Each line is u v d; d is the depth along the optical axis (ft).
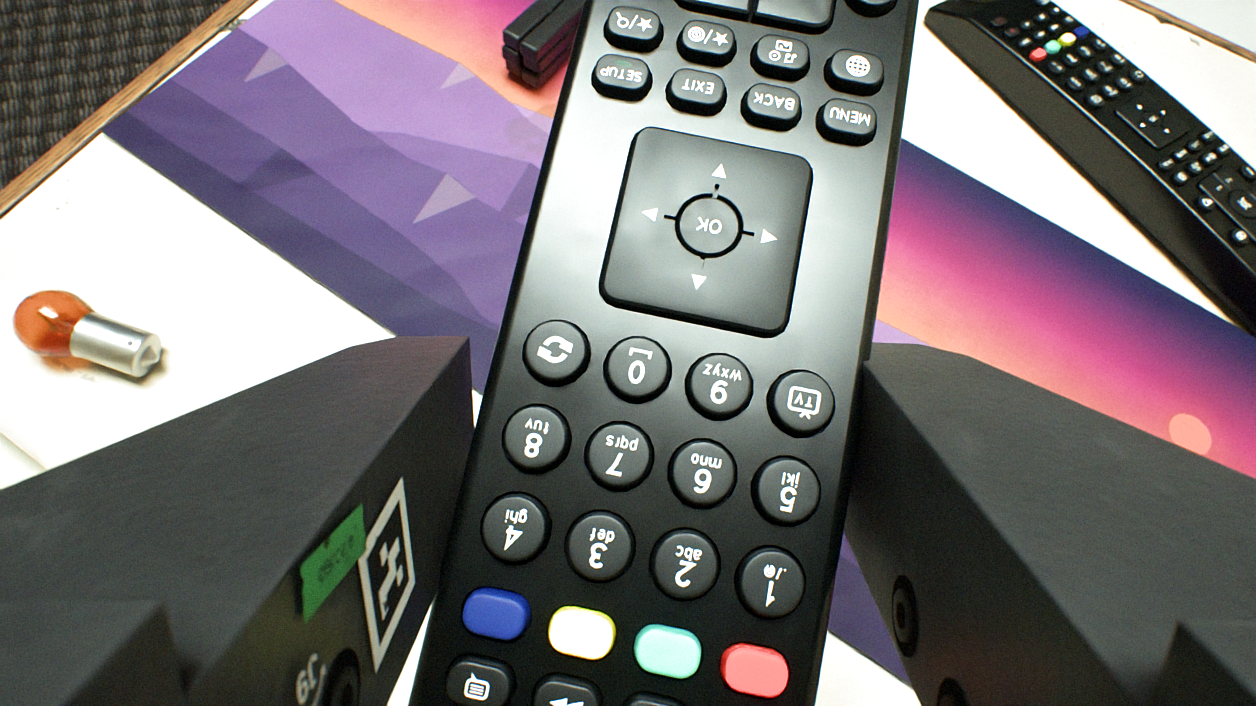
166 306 0.925
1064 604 0.171
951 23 1.205
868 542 0.319
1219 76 1.271
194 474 0.228
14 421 0.851
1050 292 1.040
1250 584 0.179
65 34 4.146
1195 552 0.193
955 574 0.229
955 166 1.132
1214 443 0.966
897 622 0.275
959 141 1.154
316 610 0.197
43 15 4.188
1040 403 0.290
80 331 0.841
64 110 3.938
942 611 0.238
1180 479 0.231
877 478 0.308
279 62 1.084
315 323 0.934
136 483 0.222
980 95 1.198
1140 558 0.189
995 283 1.038
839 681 0.817
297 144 1.028
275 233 0.968
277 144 1.025
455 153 1.045
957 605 0.227
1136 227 1.117
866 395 0.326
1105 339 1.017
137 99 1.048
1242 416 0.987
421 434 0.288
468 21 1.149
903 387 0.303
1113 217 1.120
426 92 1.085
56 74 4.029
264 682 0.170
